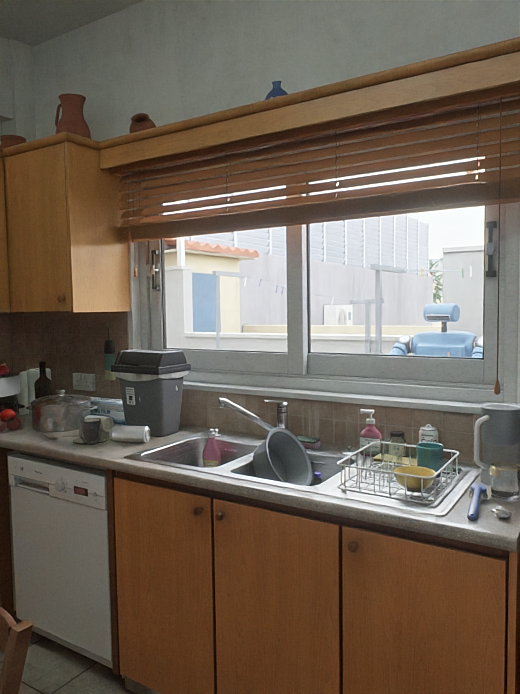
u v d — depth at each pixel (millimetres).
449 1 1894
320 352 2372
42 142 2507
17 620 2676
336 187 2077
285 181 2197
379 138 2002
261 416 2398
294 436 2098
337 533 1576
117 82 2738
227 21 2375
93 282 2584
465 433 1947
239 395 2453
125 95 2715
